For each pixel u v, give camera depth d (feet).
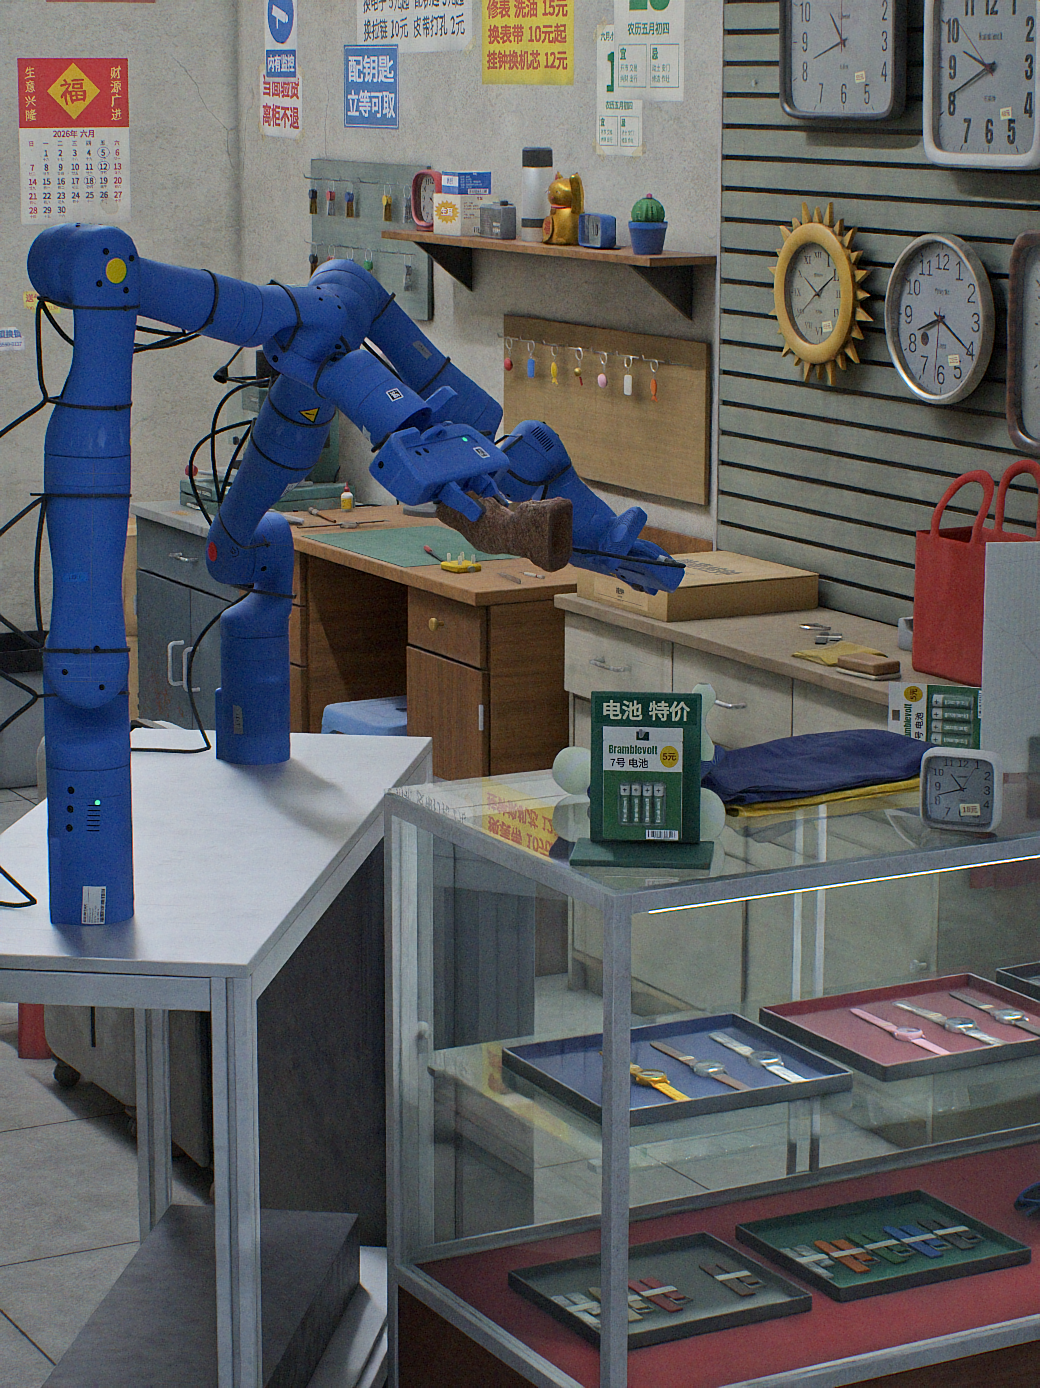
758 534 20.536
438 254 23.869
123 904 11.398
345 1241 14.155
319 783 13.604
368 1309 14.228
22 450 27.154
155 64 27.137
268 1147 15.917
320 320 11.608
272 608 13.874
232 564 13.747
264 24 26.938
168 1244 14.094
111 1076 18.001
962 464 18.545
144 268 11.283
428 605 21.207
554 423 23.049
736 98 20.296
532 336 23.219
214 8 27.306
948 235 18.230
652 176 21.657
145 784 13.578
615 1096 11.010
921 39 18.515
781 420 20.179
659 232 20.926
